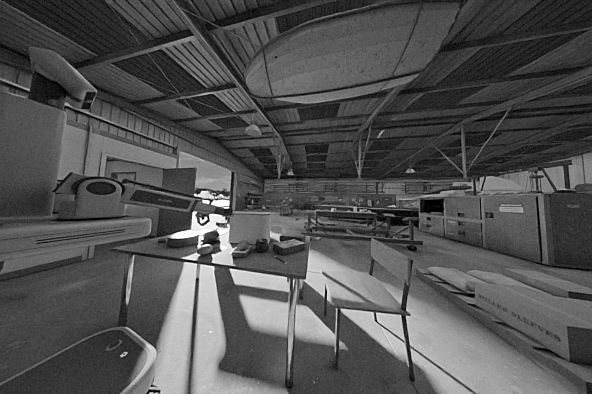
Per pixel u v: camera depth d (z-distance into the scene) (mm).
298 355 792
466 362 778
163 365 729
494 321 958
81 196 387
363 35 1499
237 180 10551
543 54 2920
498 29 2431
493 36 2549
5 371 688
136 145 2409
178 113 5325
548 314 798
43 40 2425
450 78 3588
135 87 3877
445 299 1293
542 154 8015
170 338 870
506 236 2490
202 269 1730
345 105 4874
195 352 795
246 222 1076
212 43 2493
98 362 574
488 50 2845
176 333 903
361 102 4657
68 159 1751
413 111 5145
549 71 3366
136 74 3393
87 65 3004
